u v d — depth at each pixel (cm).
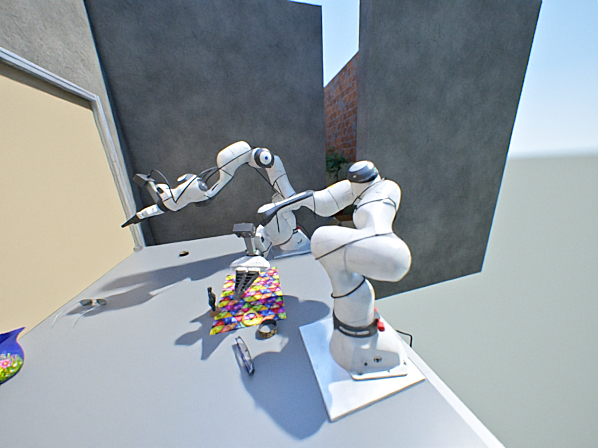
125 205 142.6
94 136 123.4
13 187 76.6
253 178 201.0
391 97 136.7
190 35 159.2
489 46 147.8
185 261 126.7
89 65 135.0
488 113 163.6
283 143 200.4
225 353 61.1
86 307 87.2
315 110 200.8
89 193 113.3
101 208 120.9
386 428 41.7
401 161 152.2
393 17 123.6
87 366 59.7
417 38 131.2
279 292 89.1
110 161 133.5
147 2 147.6
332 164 402.2
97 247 113.7
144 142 168.7
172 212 188.4
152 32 152.5
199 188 85.7
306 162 211.9
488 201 191.0
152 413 46.9
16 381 56.5
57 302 87.2
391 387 48.2
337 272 49.2
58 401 50.7
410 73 136.1
